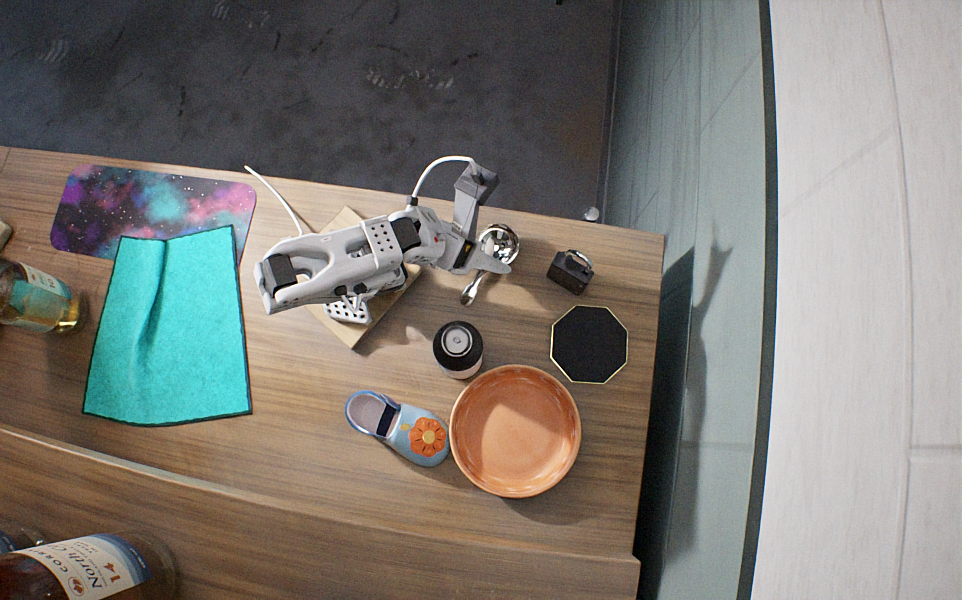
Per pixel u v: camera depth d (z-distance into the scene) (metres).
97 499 0.415
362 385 0.748
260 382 0.746
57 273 0.773
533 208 1.788
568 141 1.845
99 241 0.784
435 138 1.837
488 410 0.736
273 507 0.420
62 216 0.793
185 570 0.405
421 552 0.416
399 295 0.768
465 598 0.408
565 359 0.754
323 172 1.803
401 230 0.614
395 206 0.807
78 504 0.413
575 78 1.901
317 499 0.712
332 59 1.902
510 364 0.759
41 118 1.841
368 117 1.851
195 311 0.762
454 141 1.836
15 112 1.847
